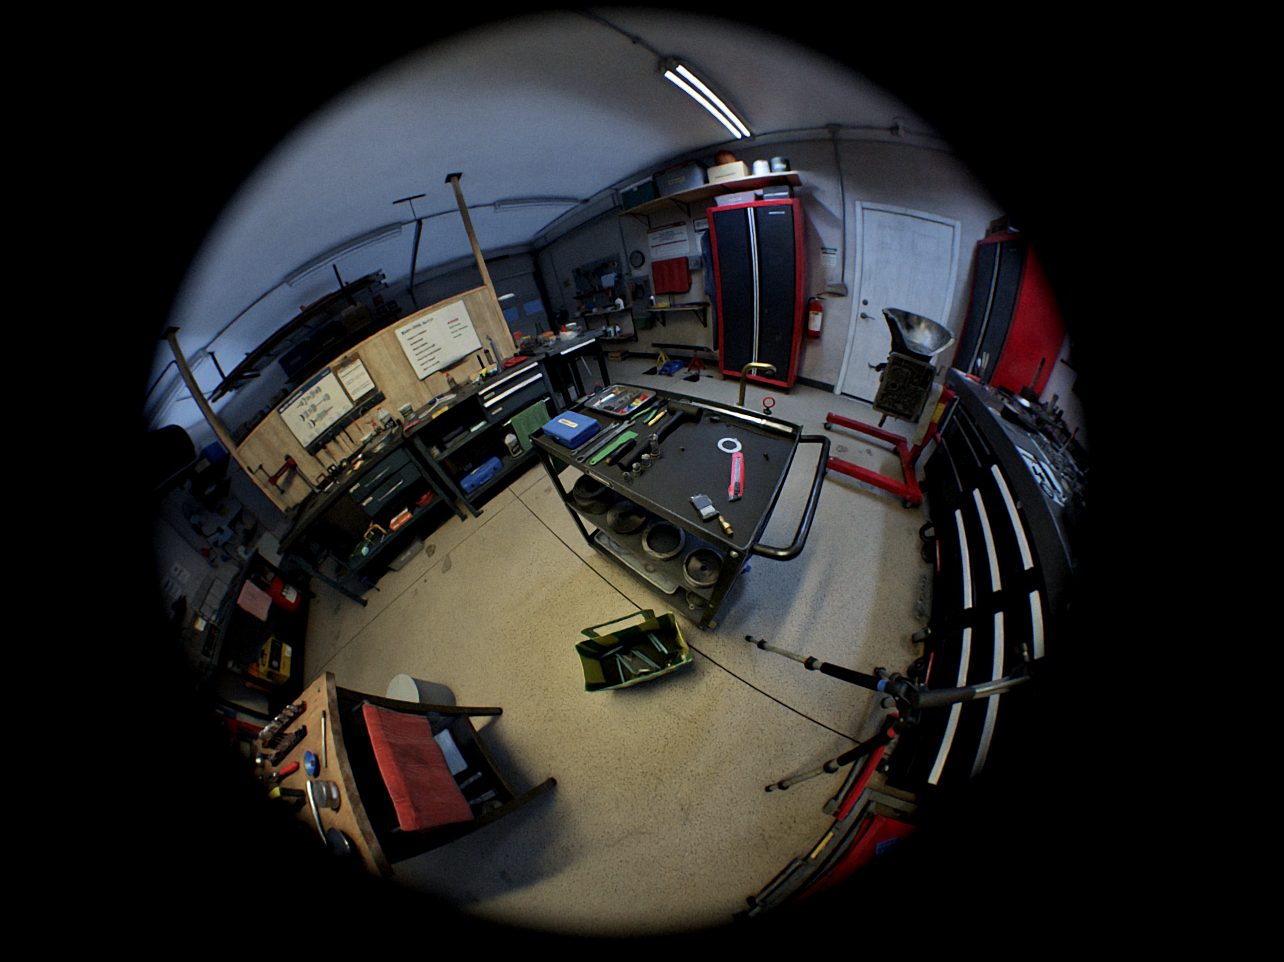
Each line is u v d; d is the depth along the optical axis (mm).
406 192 724
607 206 2258
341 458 1210
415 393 1532
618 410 821
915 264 675
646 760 544
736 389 2482
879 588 741
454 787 204
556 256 3476
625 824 324
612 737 639
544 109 446
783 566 1035
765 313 1827
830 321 1669
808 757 365
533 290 4105
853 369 1765
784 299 1606
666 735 614
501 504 1857
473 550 1545
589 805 402
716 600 537
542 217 2401
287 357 1337
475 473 1783
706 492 492
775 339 1926
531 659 950
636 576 1048
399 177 536
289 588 1015
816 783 262
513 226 2398
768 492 452
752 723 563
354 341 2258
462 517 1793
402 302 2572
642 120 660
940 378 1014
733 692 686
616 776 502
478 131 473
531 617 1125
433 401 1541
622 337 3579
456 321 1526
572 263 3398
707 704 678
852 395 1922
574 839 268
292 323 869
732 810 297
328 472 1069
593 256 3057
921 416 812
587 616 1091
